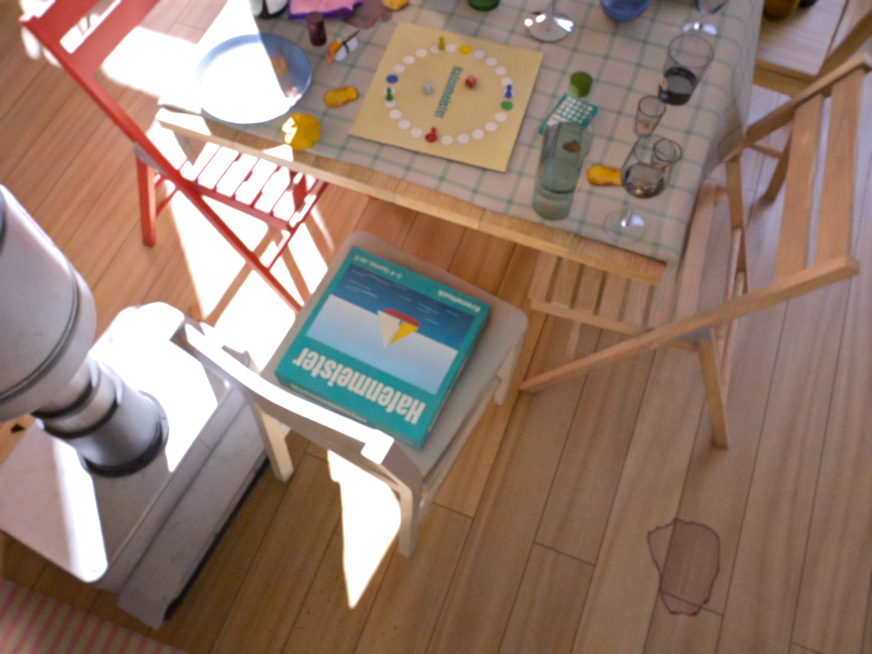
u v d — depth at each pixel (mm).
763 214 2096
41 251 1007
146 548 1580
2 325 940
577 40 1376
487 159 1254
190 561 1572
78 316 1092
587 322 1512
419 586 1673
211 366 1082
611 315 1466
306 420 1002
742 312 1265
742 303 1247
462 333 1378
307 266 2037
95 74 2348
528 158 1260
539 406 1855
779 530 1719
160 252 2061
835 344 1921
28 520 1506
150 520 1540
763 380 1880
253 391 1013
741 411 1845
